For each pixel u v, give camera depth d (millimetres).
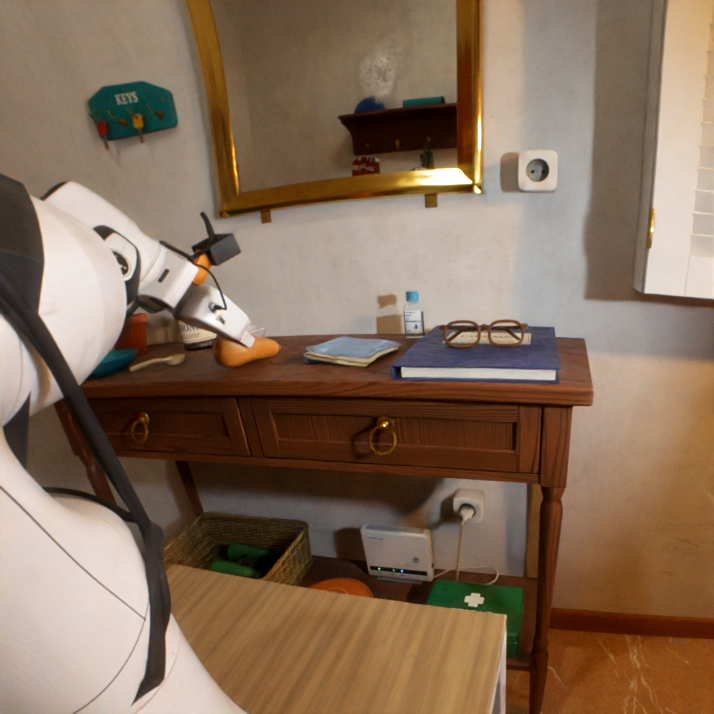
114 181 785
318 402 652
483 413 628
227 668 377
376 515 1154
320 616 442
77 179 788
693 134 554
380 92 666
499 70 641
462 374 592
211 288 542
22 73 703
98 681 168
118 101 694
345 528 1191
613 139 680
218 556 1175
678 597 1164
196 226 828
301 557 1084
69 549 150
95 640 166
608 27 586
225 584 476
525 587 1105
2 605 128
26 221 131
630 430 950
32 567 134
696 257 644
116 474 189
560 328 863
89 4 639
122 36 653
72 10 646
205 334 833
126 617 184
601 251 781
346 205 787
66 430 750
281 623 431
